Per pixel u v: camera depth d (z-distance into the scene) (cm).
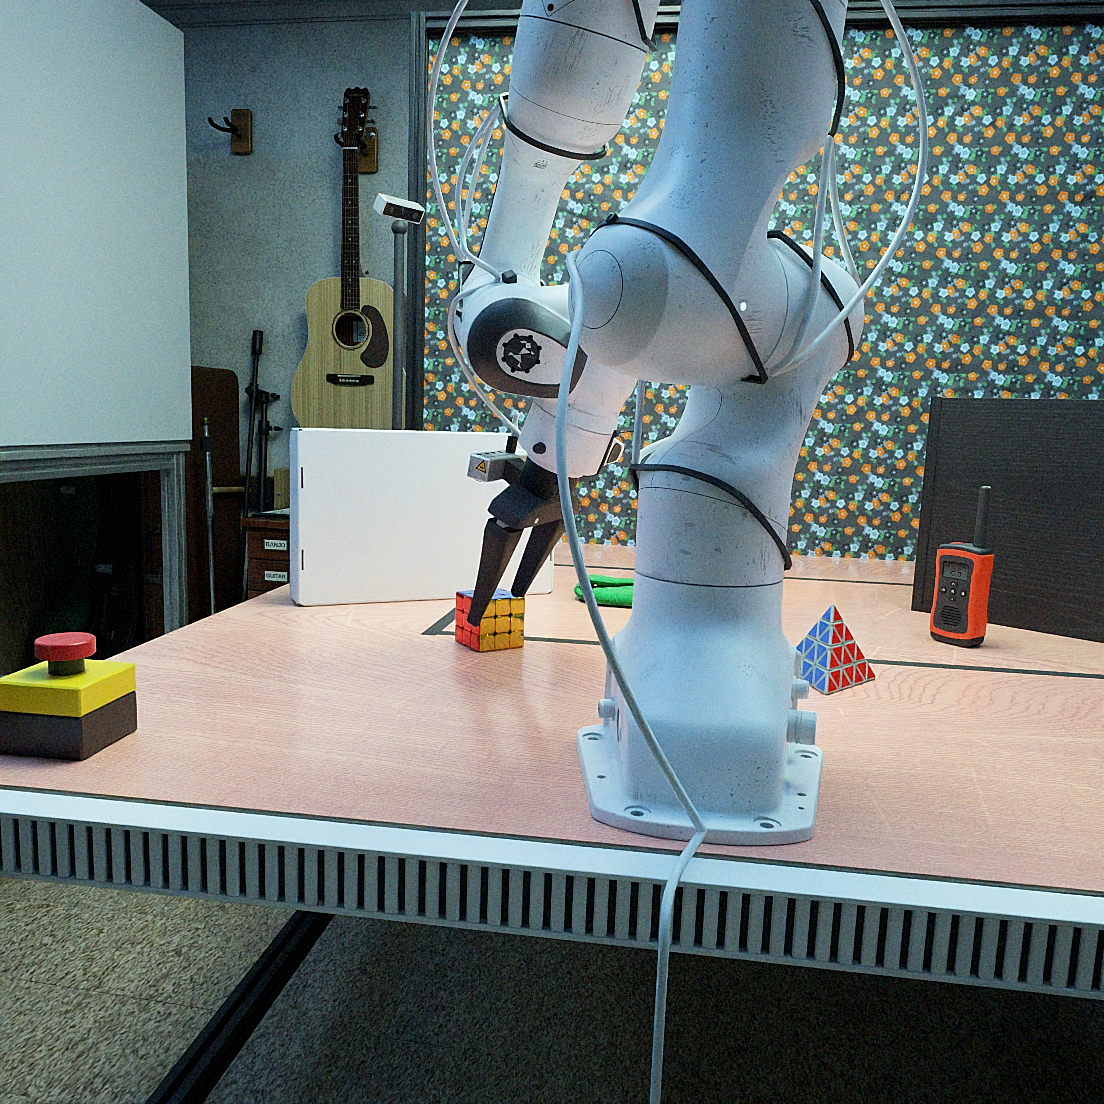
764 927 51.5
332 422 278.7
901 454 173.6
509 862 52.8
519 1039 144.1
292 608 115.6
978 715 82.2
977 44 162.2
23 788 60.1
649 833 56.1
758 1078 137.4
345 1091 131.8
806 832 56.2
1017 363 168.6
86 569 276.1
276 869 55.0
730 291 57.7
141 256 207.7
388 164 276.4
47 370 181.2
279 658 92.6
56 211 181.0
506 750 69.5
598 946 170.1
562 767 66.5
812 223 170.1
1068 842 57.3
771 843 55.4
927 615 125.5
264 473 290.5
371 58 273.0
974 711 83.3
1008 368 168.9
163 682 83.3
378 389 274.2
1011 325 167.8
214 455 276.4
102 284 195.4
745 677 60.3
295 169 281.7
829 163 64.6
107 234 196.0
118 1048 138.9
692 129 59.0
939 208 166.8
